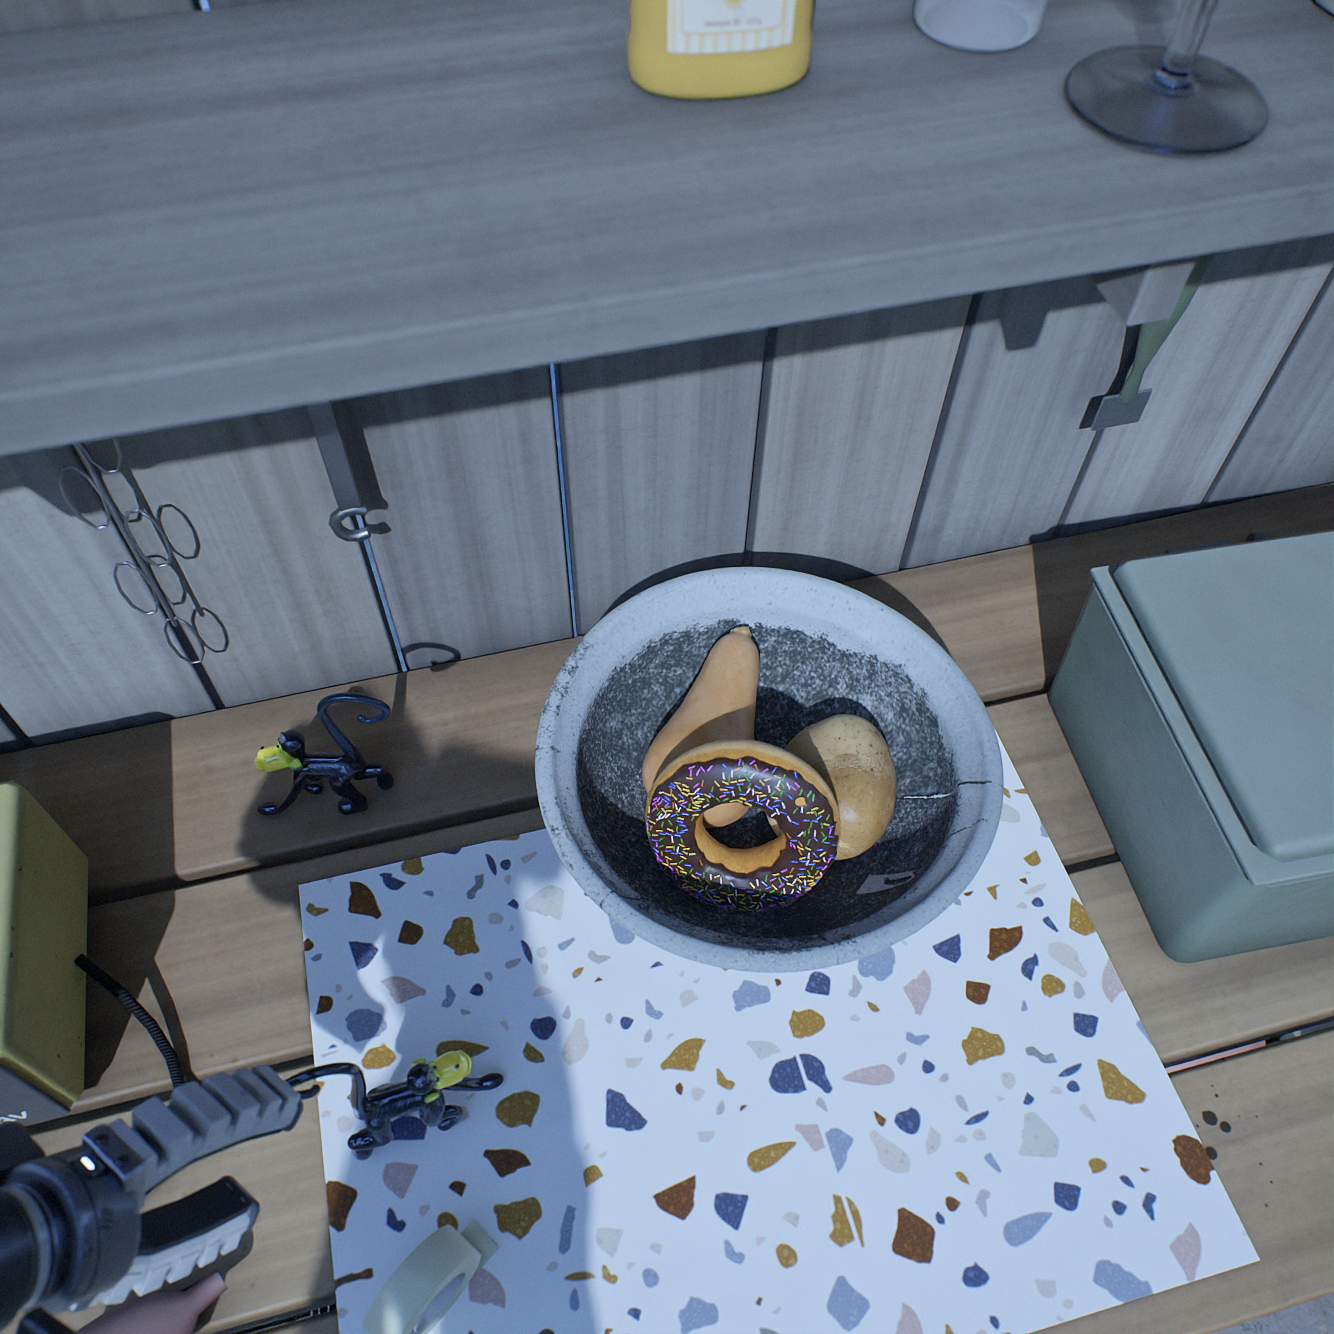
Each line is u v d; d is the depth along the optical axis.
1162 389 0.744
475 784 0.722
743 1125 0.605
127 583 0.648
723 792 0.598
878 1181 0.590
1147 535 0.843
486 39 0.415
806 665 0.718
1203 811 0.590
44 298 0.331
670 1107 0.610
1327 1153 0.600
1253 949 0.658
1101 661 0.673
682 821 0.615
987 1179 0.591
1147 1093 0.616
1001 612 0.802
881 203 0.361
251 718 0.748
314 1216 0.580
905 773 0.683
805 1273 0.566
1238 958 0.660
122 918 0.669
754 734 0.725
